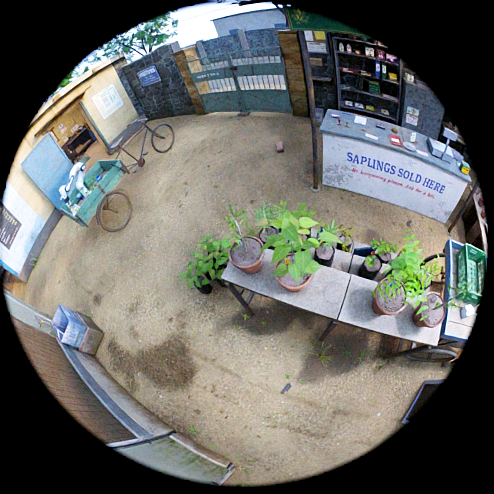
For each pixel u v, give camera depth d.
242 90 3.753
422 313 0.791
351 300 1.107
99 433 0.779
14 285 3.615
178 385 1.820
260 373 1.763
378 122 1.941
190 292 2.360
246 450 1.324
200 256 2.154
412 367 1.352
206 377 1.831
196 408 1.658
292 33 2.236
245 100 3.981
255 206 2.790
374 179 2.219
